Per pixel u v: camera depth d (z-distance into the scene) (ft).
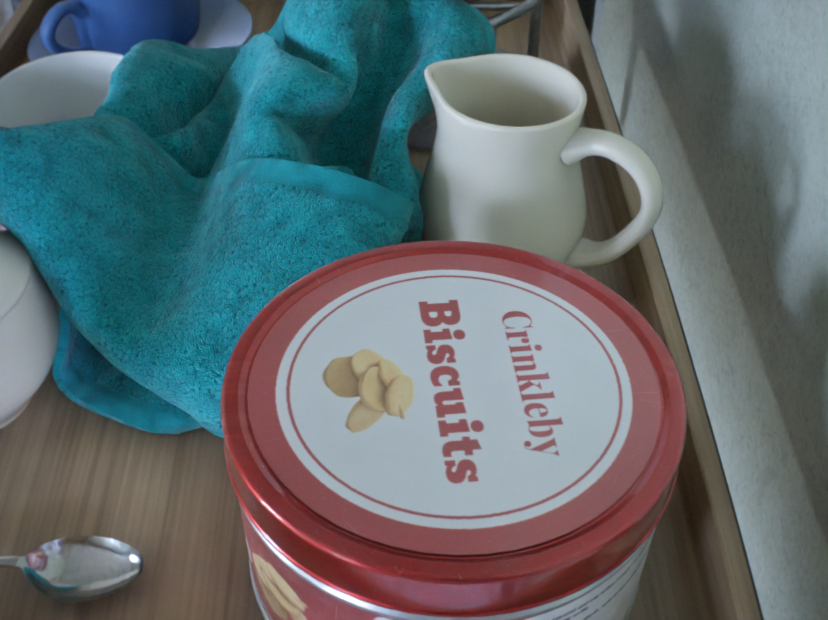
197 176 1.560
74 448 1.338
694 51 1.970
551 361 1.082
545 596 0.918
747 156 1.679
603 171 1.808
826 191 1.356
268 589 1.075
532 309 1.143
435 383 1.055
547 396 1.044
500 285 1.172
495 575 0.881
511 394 1.045
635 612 1.170
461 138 1.376
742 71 1.692
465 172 1.404
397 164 1.457
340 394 1.041
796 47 1.447
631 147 1.368
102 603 1.161
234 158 1.441
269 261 1.303
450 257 1.208
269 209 1.332
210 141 1.590
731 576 1.101
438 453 0.986
